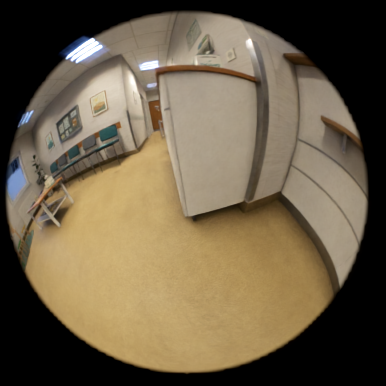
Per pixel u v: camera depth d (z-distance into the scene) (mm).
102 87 1108
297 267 298
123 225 726
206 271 447
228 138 405
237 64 246
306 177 405
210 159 450
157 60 1445
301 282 214
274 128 356
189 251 547
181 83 247
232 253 499
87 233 660
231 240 561
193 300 336
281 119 327
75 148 1597
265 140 389
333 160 173
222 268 446
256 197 623
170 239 618
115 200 982
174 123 335
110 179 1409
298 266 299
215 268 452
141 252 556
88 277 368
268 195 651
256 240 524
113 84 1171
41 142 897
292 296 183
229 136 400
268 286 300
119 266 475
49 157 1352
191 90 269
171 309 301
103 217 805
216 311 275
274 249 445
